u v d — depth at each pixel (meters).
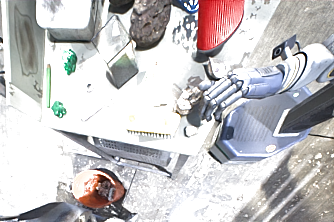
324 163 0.903
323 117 0.559
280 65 0.225
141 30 0.279
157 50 0.316
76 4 0.319
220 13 0.222
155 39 0.295
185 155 0.422
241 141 0.787
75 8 0.322
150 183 1.248
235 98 0.238
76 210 0.914
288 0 0.710
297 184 0.980
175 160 1.125
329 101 0.497
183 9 0.283
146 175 1.230
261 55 0.801
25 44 0.334
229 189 1.102
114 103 0.377
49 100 0.415
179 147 0.377
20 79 0.355
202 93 0.292
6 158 1.564
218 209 1.181
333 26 0.704
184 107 0.323
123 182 1.311
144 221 1.410
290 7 0.716
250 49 0.280
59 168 1.434
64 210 0.911
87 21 0.297
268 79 0.227
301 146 0.901
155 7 0.251
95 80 0.369
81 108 0.378
